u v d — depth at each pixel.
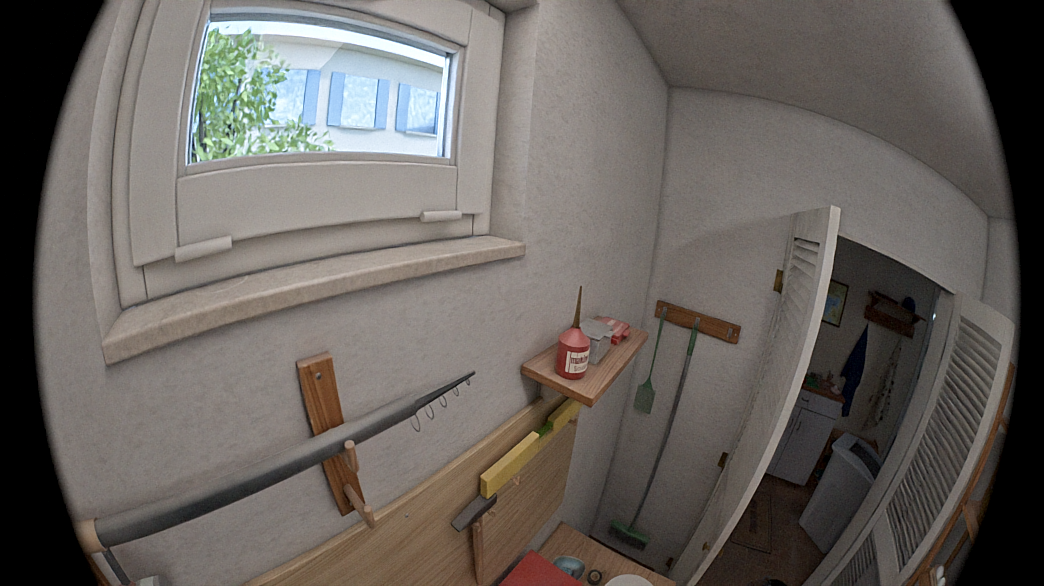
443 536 0.492
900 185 0.520
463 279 0.437
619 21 0.656
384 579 0.380
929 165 0.354
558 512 1.077
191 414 0.157
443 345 0.432
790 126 0.839
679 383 1.298
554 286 0.652
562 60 0.503
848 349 1.789
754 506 1.938
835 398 1.696
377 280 0.313
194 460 0.156
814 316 0.536
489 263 0.475
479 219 0.539
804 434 1.916
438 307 0.410
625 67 0.734
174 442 0.137
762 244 1.021
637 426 1.516
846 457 1.310
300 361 0.256
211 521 0.163
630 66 0.761
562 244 0.643
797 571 1.230
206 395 0.173
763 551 1.515
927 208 0.417
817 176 0.808
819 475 1.942
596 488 1.530
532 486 0.763
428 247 0.424
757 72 0.716
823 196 0.807
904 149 0.453
